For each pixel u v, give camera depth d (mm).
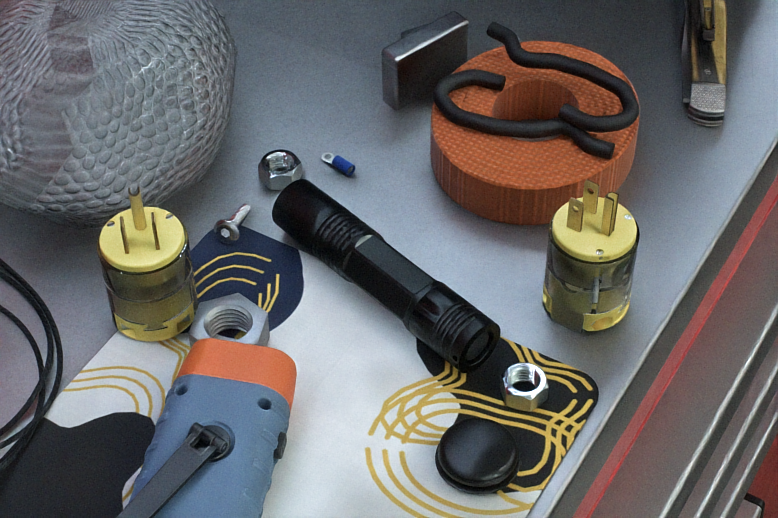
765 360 894
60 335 680
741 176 743
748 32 816
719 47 790
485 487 617
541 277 700
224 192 739
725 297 802
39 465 631
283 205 701
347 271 681
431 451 634
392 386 657
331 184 742
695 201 732
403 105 776
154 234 638
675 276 700
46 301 694
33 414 651
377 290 671
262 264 705
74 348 675
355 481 624
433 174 746
